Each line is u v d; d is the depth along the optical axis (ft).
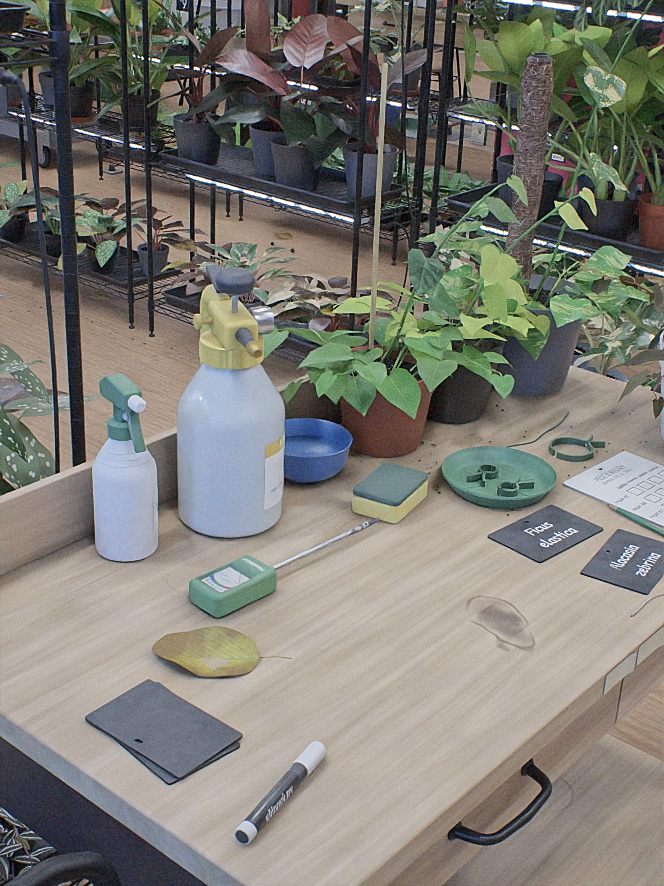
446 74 11.445
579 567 4.886
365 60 11.701
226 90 13.515
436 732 3.938
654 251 10.675
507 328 6.122
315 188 13.113
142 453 4.659
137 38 14.622
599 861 6.403
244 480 4.840
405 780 3.730
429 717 4.004
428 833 3.587
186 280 15.594
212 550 4.875
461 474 5.541
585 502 5.377
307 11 38.094
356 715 3.996
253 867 3.388
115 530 4.698
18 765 4.137
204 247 15.011
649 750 8.455
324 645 4.335
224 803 3.606
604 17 9.873
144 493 4.671
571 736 4.546
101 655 4.224
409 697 4.093
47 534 4.753
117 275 15.556
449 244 6.504
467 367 5.670
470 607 4.593
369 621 4.481
